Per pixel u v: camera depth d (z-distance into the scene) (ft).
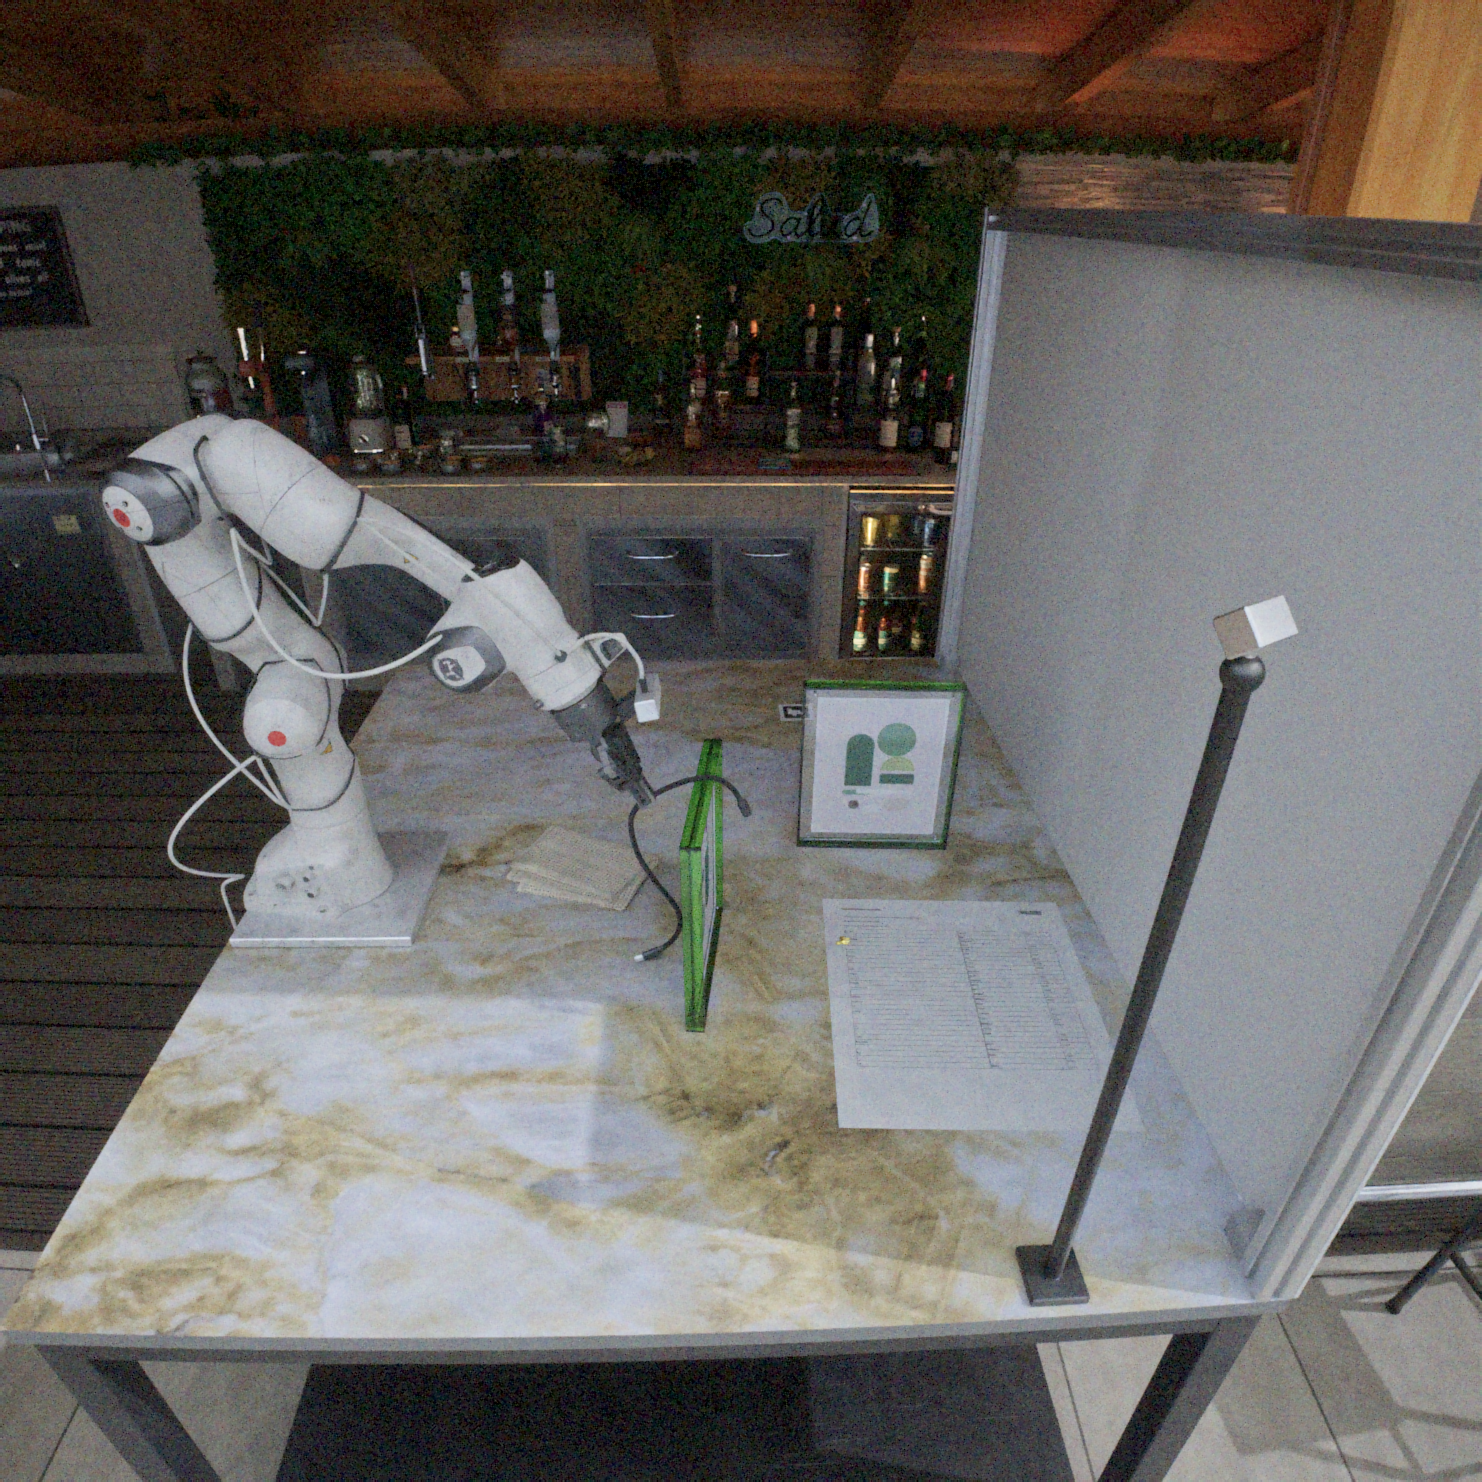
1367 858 2.651
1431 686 2.394
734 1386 4.714
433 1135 3.548
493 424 14.007
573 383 13.441
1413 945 2.297
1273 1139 3.106
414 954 4.415
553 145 12.308
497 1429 4.521
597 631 12.784
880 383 13.643
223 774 11.294
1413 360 2.415
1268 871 3.148
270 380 13.609
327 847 4.472
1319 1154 2.705
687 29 11.010
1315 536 2.864
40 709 12.759
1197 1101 3.618
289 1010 4.095
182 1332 2.873
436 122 12.513
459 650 3.499
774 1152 3.497
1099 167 12.282
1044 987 4.235
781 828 5.318
